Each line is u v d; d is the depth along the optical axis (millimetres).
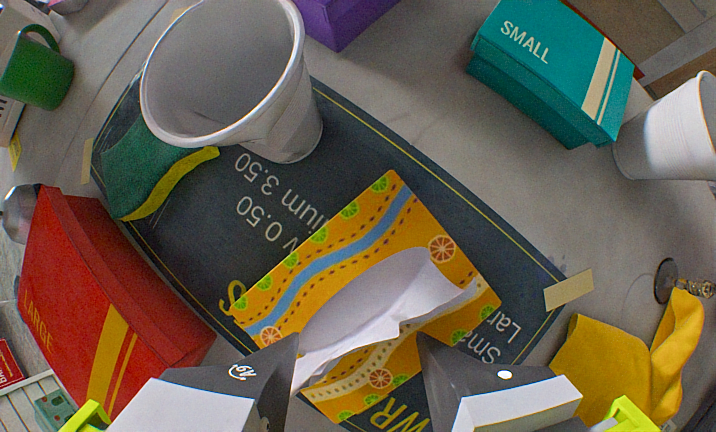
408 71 181
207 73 121
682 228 164
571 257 170
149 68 89
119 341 118
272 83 160
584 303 168
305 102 123
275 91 85
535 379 68
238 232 181
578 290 168
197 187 184
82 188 192
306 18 160
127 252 173
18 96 139
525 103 165
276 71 148
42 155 200
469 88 179
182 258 183
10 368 1020
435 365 91
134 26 198
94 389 118
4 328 1227
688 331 127
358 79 182
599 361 150
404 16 183
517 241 173
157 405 51
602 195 171
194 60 109
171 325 151
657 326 162
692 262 161
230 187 183
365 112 181
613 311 166
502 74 155
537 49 129
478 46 141
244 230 181
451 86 179
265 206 181
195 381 67
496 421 53
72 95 200
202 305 181
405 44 182
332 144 181
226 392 65
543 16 129
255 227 181
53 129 200
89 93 197
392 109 180
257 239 181
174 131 93
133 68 194
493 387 68
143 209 170
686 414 149
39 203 126
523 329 170
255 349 178
